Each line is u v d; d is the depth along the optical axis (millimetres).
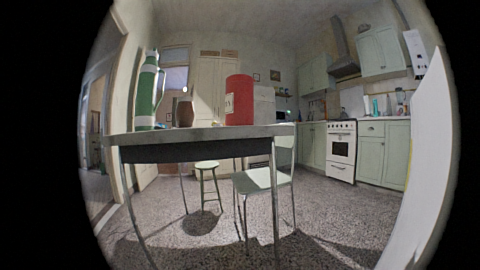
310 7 1668
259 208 1265
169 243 550
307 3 1582
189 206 1138
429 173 68
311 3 1561
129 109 952
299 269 526
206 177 1981
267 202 1387
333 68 1808
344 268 429
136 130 239
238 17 1968
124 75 671
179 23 1568
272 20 2142
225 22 2038
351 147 1486
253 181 806
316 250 651
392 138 932
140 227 499
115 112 587
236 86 380
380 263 222
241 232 889
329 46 2230
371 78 1370
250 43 2679
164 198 1138
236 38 2500
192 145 306
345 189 1445
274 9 1824
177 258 461
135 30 580
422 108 116
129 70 774
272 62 2991
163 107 4875
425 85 77
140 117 246
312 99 2932
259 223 1018
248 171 1016
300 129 2596
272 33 2591
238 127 318
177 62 1895
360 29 1248
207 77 1894
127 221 424
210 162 1255
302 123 2487
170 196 1231
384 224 591
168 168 2370
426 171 85
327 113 2410
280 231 905
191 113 353
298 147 2682
